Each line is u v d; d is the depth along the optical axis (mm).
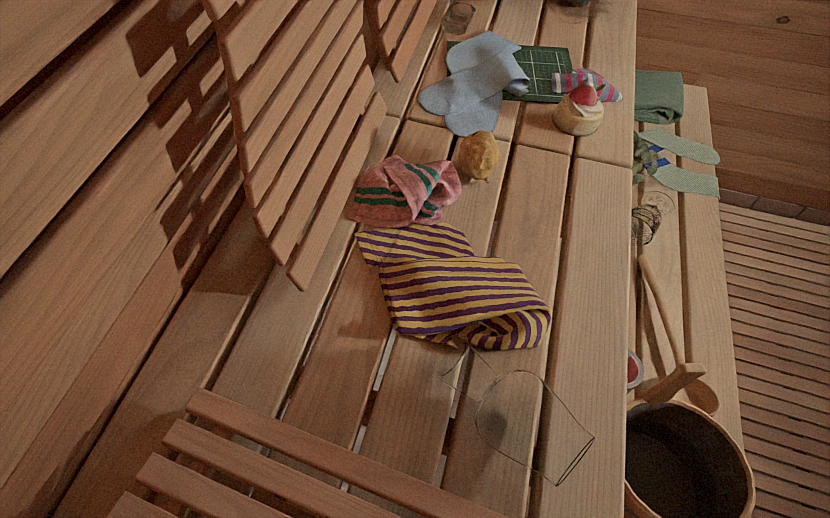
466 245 762
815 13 1468
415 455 597
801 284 1785
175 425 581
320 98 744
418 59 1057
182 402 641
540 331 659
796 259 1847
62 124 395
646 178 1473
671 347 1127
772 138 1771
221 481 585
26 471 521
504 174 915
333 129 782
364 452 600
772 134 1761
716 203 1411
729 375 1122
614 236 778
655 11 1606
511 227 793
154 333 694
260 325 703
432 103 969
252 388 650
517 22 1129
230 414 597
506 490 573
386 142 913
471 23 1131
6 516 510
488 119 938
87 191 453
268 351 679
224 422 589
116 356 621
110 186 467
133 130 501
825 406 1534
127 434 619
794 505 1380
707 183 1450
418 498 539
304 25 577
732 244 1893
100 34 422
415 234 784
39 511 558
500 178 855
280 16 510
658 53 1694
